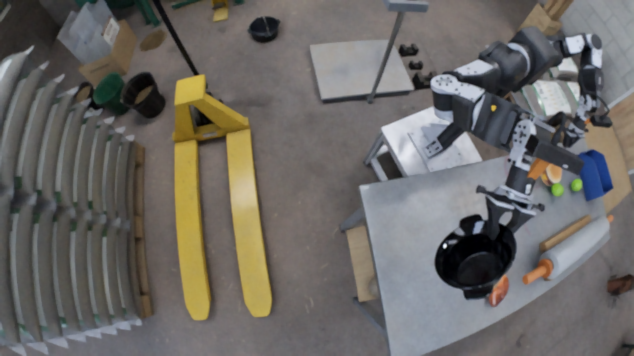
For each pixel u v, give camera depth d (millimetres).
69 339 1166
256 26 1889
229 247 1485
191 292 1312
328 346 1301
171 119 1760
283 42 1984
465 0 2312
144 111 1636
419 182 751
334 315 1364
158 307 1342
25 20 1536
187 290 1315
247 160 1570
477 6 2293
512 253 330
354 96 1777
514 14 2330
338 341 1311
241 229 1439
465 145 1189
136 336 1259
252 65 1906
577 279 1330
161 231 1503
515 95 1670
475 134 428
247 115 1764
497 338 1256
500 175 759
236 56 1940
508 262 324
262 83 1850
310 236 1513
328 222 1540
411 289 652
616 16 1260
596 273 1320
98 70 1735
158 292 1374
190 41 2015
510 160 366
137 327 1282
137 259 1415
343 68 1807
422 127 1190
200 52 1965
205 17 2119
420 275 664
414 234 702
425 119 1230
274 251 1483
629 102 1483
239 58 1932
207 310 1283
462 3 2283
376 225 711
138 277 1377
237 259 1464
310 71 1885
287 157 1668
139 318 1185
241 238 1423
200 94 1289
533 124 325
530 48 466
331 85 1757
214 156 1668
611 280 1242
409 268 672
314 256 1476
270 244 1496
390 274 667
